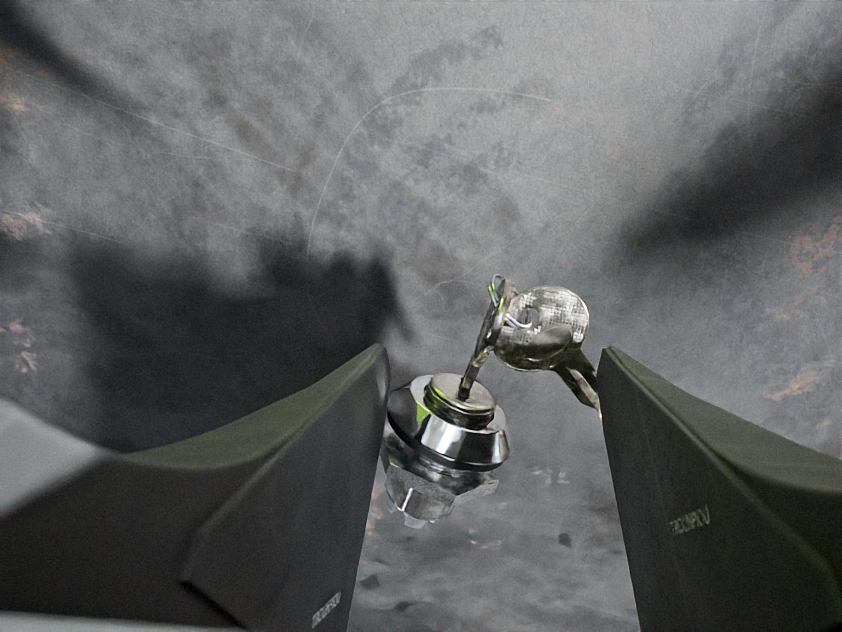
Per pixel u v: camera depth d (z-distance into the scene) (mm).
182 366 293
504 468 313
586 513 325
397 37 221
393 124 235
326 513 102
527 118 232
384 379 145
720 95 225
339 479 109
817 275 256
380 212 252
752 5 211
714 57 219
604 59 221
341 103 233
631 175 240
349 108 233
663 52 219
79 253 267
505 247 257
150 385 299
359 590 362
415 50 223
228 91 232
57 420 312
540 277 262
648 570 107
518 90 227
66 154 247
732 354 276
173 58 228
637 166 238
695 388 285
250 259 265
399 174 244
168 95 234
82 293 277
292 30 221
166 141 242
